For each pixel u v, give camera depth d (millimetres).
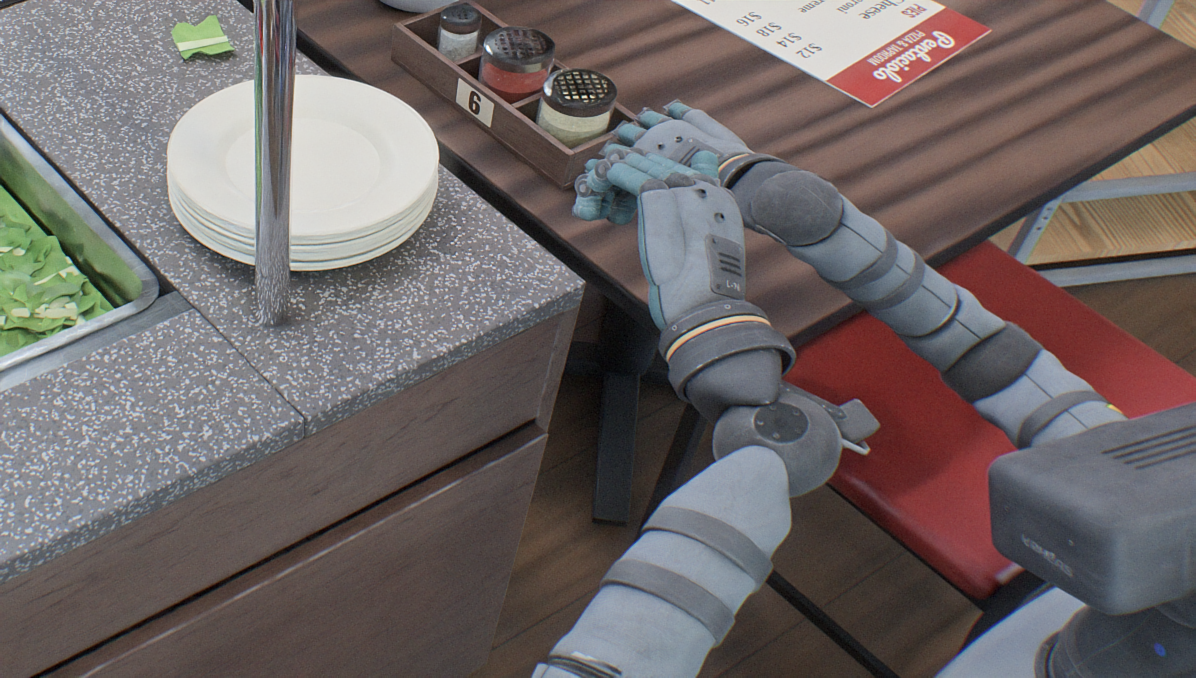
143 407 1124
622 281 1382
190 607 1205
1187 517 739
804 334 1349
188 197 1208
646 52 1643
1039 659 902
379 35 1649
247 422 1117
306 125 1302
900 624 1894
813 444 787
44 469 1077
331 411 1137
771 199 1140
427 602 1465
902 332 1221
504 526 1444
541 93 1503
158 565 1144
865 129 1558
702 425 1733
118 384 1140
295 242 1186
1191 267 2380
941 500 1513
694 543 752
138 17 1488
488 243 1269
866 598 1923
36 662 1138
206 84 1414
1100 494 752
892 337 1682
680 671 721
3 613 1062
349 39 1641
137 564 1125
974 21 1710
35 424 1108
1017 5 1737
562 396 2166
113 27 1475
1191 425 814
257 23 965
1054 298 1735
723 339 830
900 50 1659
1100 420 1137
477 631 1611
